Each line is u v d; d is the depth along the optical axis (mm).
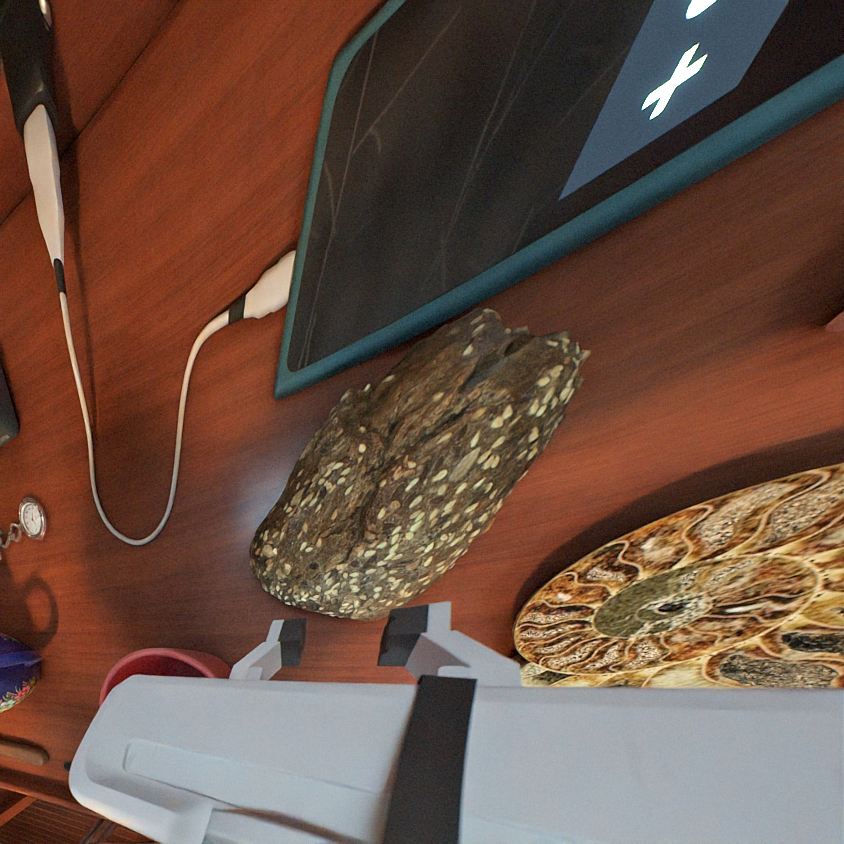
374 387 166
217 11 163
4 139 195
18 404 249
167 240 185
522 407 133
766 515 136
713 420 142
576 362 134
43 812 1977
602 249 141
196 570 230
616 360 144
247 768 93
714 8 125
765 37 124
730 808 58
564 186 135
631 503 152
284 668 227
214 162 172
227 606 229
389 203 148
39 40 167
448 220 144
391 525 148
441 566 158
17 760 451
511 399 133
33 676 330
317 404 175
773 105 125
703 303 138
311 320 162
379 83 145
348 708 88
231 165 169
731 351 139
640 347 142
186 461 209
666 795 60
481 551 169
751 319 137
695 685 153
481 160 139
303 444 182
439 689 80
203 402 196
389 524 148
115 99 182
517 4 134
